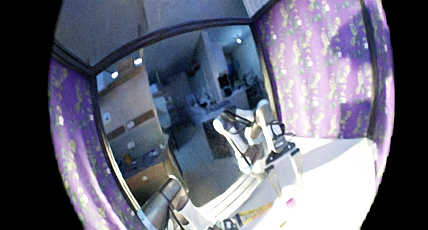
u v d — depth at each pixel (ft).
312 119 1.828
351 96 0.805
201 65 12.556
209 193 4.533
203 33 10.241
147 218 0.390
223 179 5.220
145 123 4.429
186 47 11.730
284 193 1.247
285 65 2.260
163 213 0.520
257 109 1.337
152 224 0.383
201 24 1.820
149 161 3.308
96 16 1.506
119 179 0.803
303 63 1.790
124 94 3.909
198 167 7.108
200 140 11.797
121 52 1.061
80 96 0.402
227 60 27.250
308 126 1.936
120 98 3.752
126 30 4.029
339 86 1.089
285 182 1.433
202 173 6.320
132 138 3.916
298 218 0.692
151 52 8.231
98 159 0.552
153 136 4.572
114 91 3.553
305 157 1.579
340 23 0.756
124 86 3.935
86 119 0.494
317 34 1.305
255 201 1.429
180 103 20.638
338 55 0.995
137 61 7.541
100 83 2.748
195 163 7.736
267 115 1.172
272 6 1.950
